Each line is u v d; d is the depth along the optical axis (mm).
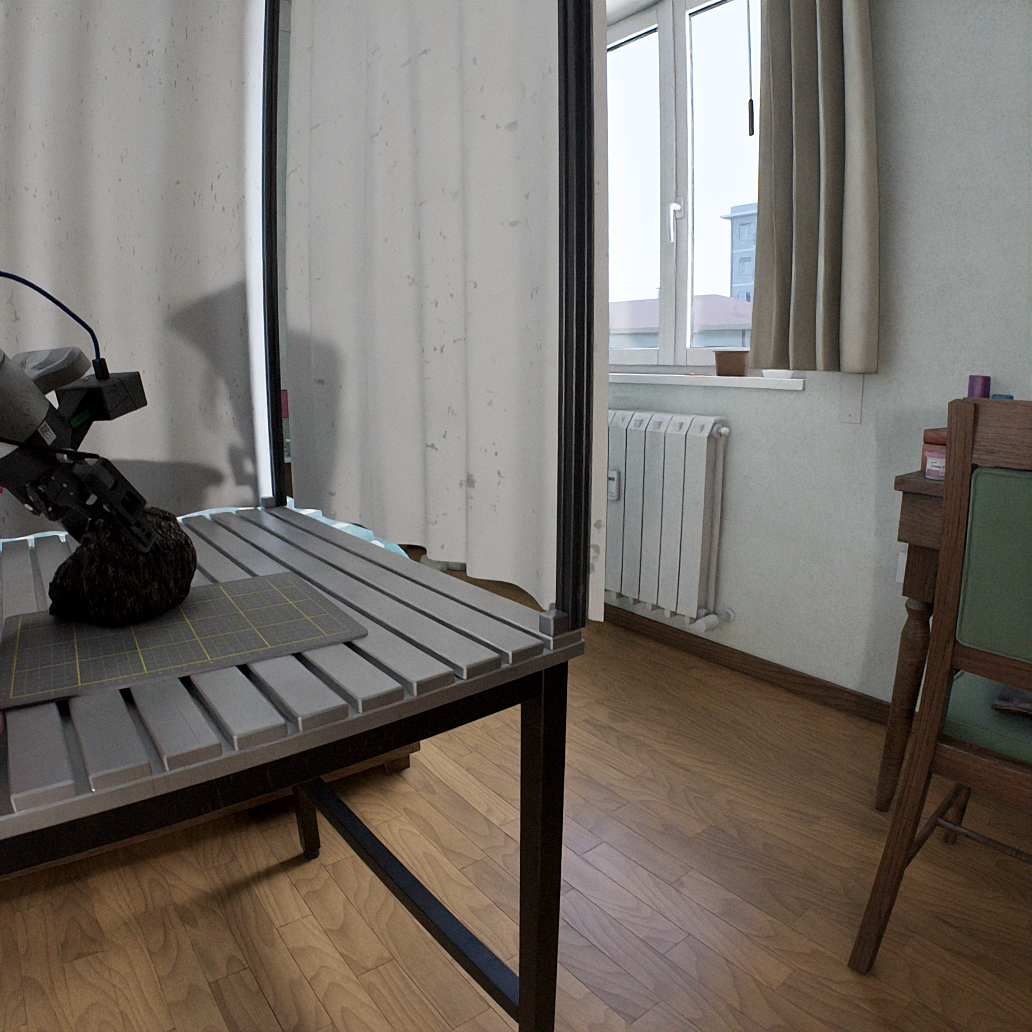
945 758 858
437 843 1305
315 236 953
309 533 967
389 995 932
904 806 895
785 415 1860
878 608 1700
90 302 927
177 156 964
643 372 2479
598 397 576
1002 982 864
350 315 944
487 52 636
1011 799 784
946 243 1437
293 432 1088
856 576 1743
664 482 2096
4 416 435
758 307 1736
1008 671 767
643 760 1605
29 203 844
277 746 429
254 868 1205
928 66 1379
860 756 1566
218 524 1028
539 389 629
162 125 932
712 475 2035
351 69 864
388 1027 873
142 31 877
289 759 446
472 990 946
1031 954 906
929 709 865
